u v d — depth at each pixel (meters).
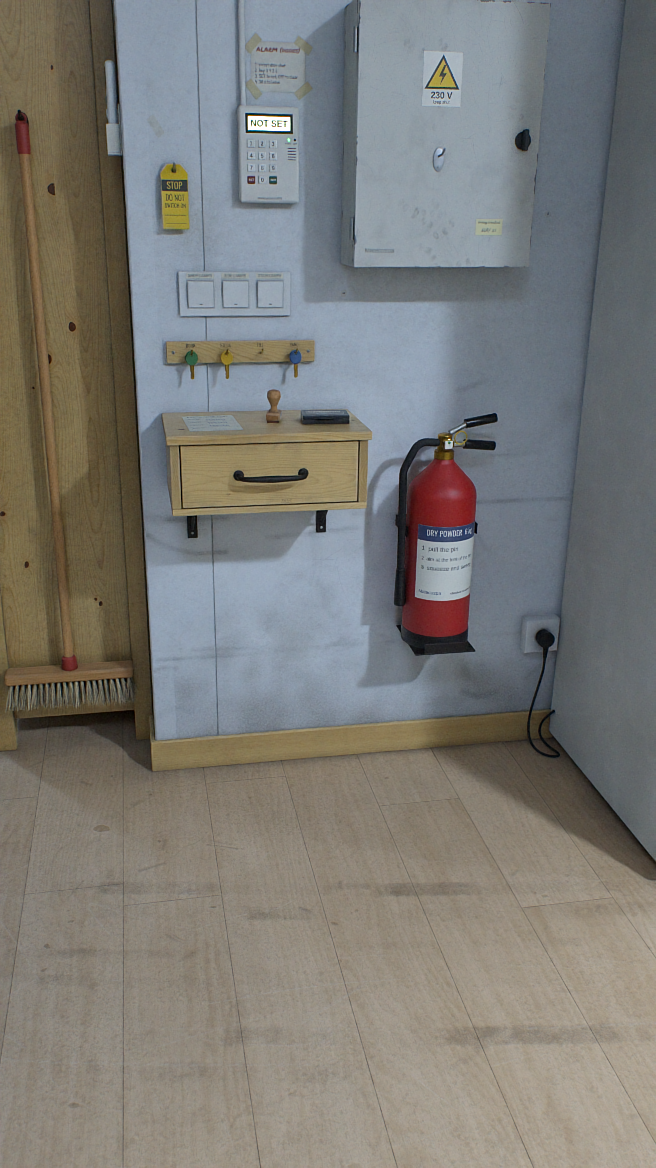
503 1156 1.458
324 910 1.955
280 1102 1.539
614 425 2.132
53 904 1.963
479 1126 1.504
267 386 2.159
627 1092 1.566
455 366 2.221
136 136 1.945
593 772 2.327
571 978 1.793
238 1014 1.703
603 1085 1.578
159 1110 1.524
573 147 2.104
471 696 2.527
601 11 2.023
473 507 2.197
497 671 2.516
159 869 2.069
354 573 2.350
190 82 1.930
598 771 2.301
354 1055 1.625
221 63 1.929
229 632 2.344
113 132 1.951
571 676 2.417
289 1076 1.585
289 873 2.061
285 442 1.972
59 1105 1.531
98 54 2.017
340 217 2.066
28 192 2.044
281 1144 1.471
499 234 2.006
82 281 2.171
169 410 2.139
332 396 2.193
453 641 2.278
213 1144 1.470
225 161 1.989
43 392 2.184
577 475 2.323
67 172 2.092
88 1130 1.490
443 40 1.865
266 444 1.963
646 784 2.082
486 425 2.283
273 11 1.915
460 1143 1.477
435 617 2.249
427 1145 1.473
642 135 1.959
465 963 1.824
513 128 1.941
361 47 1.843
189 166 1.981
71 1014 1.700
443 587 2.223
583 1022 1.697
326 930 1.901
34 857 2.103
